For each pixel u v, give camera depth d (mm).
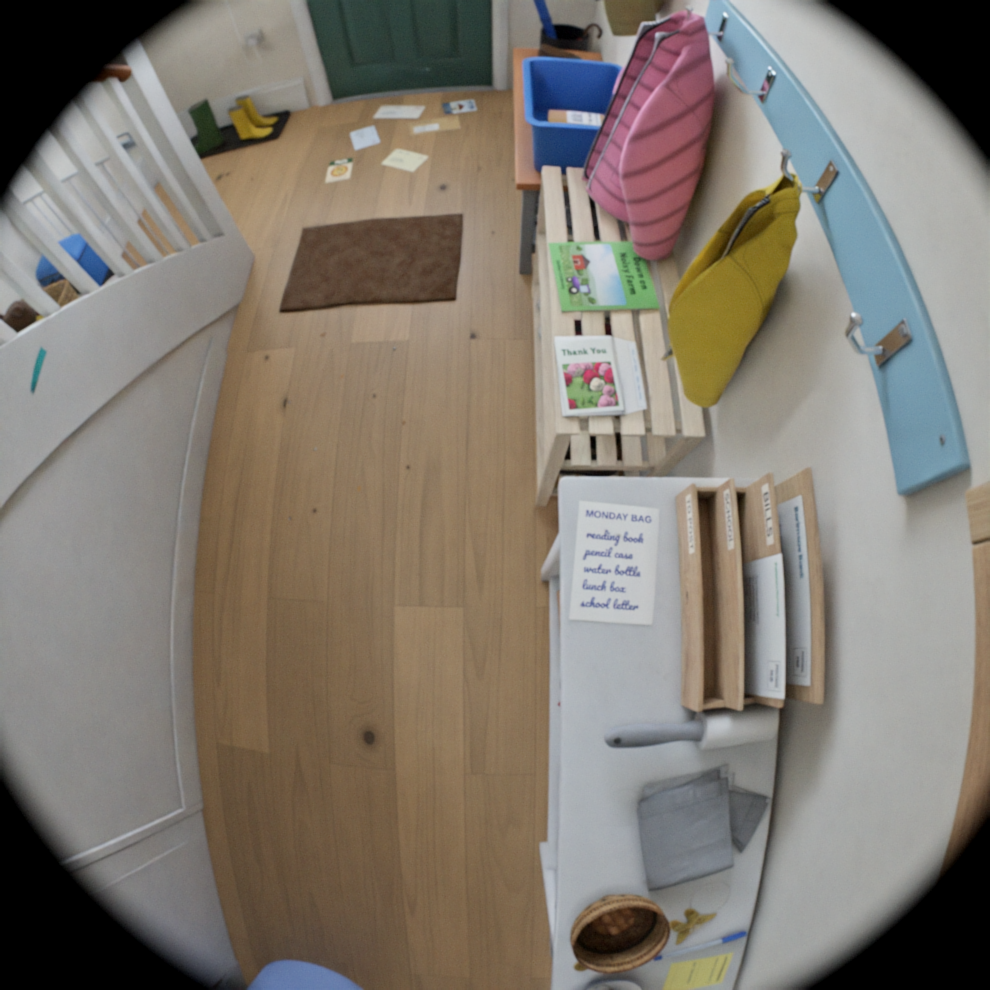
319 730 1314
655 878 519
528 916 1167
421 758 1302
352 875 1194
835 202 438
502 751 1311
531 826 1253
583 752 586
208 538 1446
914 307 347
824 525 562
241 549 1440
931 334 335
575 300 986
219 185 1843
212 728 1298
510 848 1233
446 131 1892
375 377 1579
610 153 913
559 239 1032
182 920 872
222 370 1576
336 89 1906
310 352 1602
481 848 1232
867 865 338
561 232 1038
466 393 1566
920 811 293
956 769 265
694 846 533
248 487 1488
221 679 1339
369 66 1794
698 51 589
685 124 700
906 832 300
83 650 856
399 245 1706
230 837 1202
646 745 558
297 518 1467
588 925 513
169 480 1297
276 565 1431
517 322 1630
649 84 720
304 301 1643
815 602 503
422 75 1889
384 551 1447
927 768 305
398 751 1306
